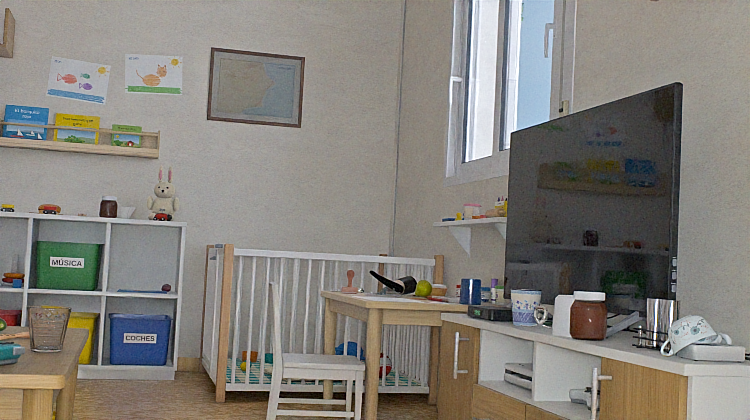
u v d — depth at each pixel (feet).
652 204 7.228
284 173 16.548
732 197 7.318
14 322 14.230
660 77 8.447
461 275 13.175
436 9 15.110
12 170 15.373
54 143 15.219
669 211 6.992
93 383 14.004
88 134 15.568
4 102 15.385
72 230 15.494
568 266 8.545
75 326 14.435
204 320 15.819
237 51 16.370
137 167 15.895
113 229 15.665
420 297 12.125
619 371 6.194
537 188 9.312
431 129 14.959
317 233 16.658
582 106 9.901
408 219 15.886
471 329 8.894
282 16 16.658
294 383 13.246
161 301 15.818
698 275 7.689
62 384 4.936
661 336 6.231
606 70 9.439
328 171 16.758
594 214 8.127
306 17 16.772
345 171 16.839
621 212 7.679
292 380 13.296
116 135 15.668
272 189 16.481
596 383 6.242
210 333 14.744
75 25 15.729
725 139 7.453
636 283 7.381
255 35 16.518
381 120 17.056
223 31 16.373
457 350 8.889
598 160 8.119
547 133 9.167
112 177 15.781
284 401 11.010
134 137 15.739
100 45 15.821
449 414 9.337
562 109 10.168
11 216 14.142
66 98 15.640
